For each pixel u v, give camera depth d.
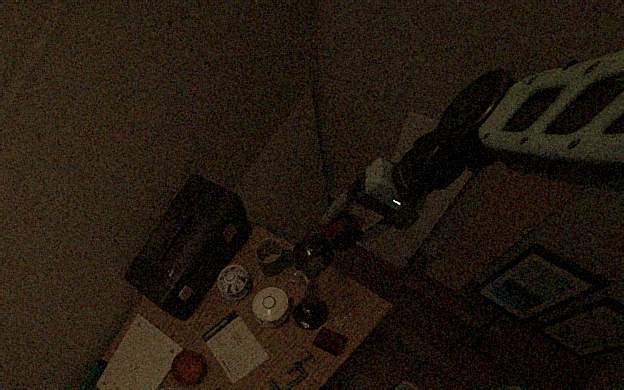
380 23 0.608
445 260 1.089
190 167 0.784
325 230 0.471
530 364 1.046
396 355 1.278
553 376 1.008
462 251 0.996
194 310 0.909
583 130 0.165
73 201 0.618
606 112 0.156
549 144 0.181
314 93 0.903
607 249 0.664
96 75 0.470
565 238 0.724
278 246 0.736
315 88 0.888
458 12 0.509
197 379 0.839
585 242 0.691
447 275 1.140
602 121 0.157
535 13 0.455
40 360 0.879
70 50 0.417
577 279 0.774
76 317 0.872
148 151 0.660
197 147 0.750
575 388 0.973
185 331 0.920
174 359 0.877
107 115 0.537
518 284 0.949
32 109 0.442
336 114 0.943
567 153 0.172
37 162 0.510
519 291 0.966
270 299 0.726
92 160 0.583
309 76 0.829
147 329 0.965
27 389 0.920
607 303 0.758
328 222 0.449
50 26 0.378
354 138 0.985
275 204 1.158
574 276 0.775
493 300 1.091
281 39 0.666
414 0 0.535
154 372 0.946
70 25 0.392
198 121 0.692
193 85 0.611
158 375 0.938
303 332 0.761
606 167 0.170
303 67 0.786
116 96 0.521
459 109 0.248
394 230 1.136
